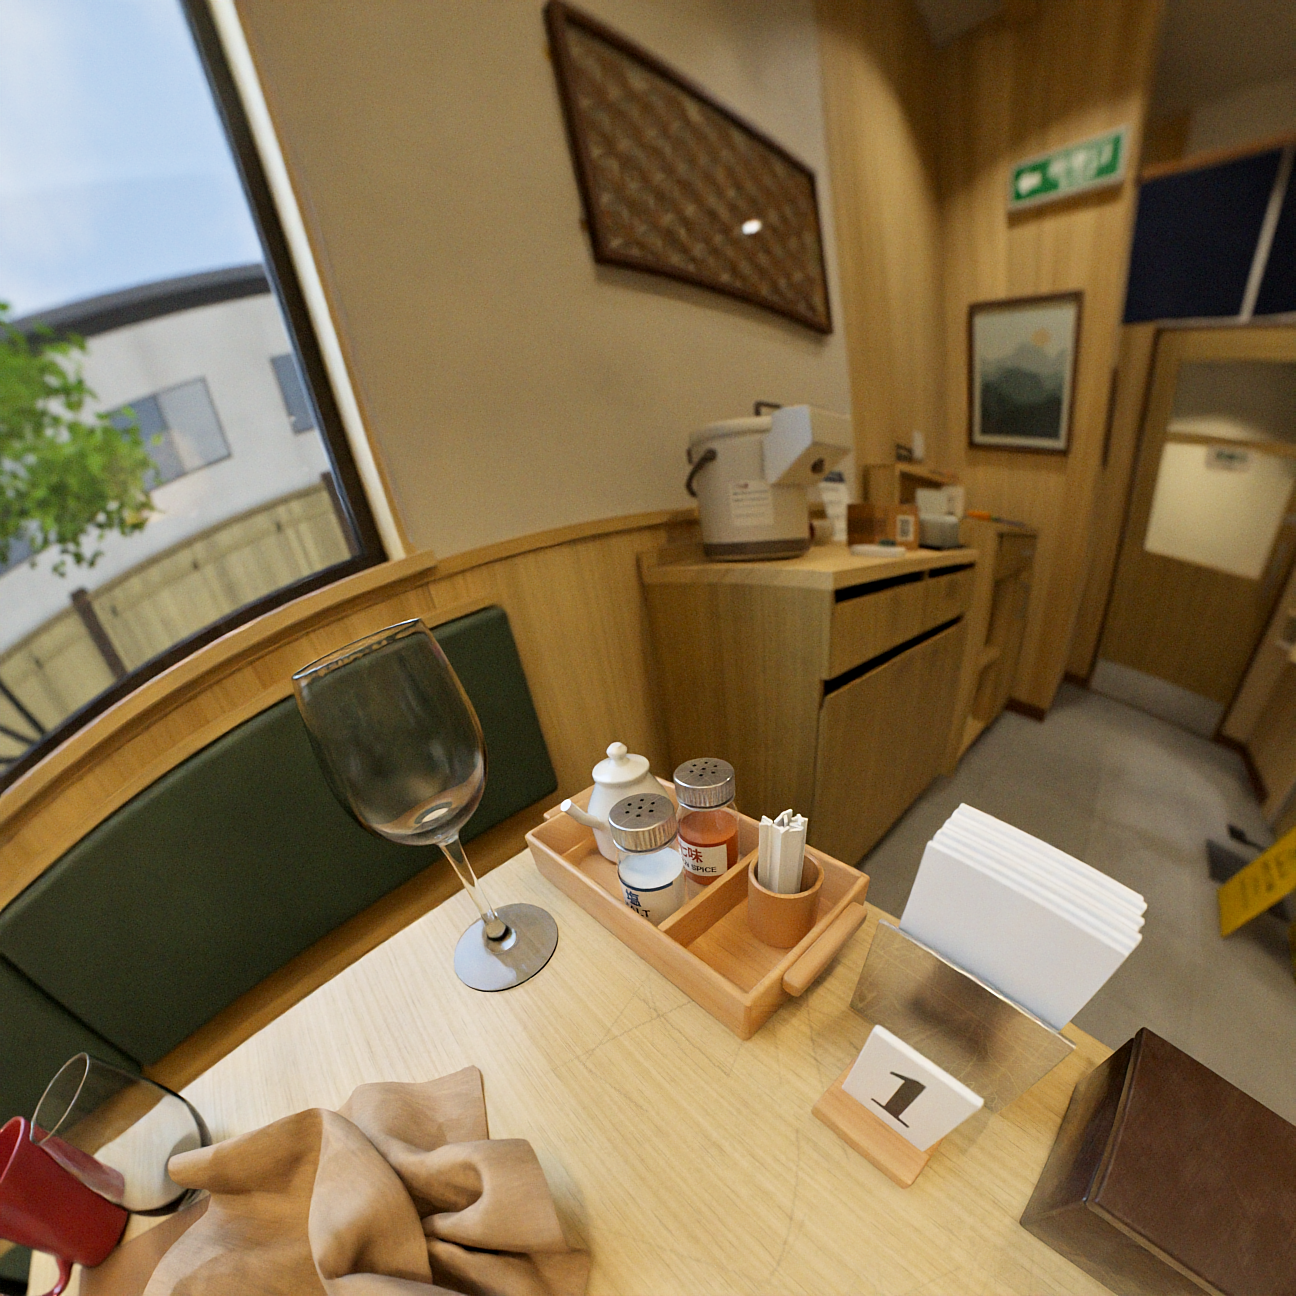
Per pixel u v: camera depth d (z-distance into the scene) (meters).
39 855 0.355
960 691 1.307
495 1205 0.149
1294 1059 0.459
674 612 0.841
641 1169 0.199
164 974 0.530
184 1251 0.126
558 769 0.971
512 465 0.580
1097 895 0.113
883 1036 0.152
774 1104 0.209
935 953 0.167
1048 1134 0.158
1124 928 0.102
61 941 0.392
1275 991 0.580
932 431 1.170
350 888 0.705
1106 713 1.746
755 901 0.256
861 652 0.707
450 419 0.479
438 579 0.623
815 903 0.246
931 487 1.304
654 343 0.549
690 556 0.864
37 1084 0.397
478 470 0.555
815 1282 0.147
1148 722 1.631
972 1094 0.127
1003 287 0.614
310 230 0.189
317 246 0.208
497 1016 0.279
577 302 0.436
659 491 0.760
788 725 0.802
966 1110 0.130
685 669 0.921
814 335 0.686
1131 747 1.486
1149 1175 0.090
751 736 0.893
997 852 0.140
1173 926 0.842
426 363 0.402
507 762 0.793
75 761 0.367
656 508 0.779
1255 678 1.049
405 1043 0.274
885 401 0.949
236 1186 0.159
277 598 0.544
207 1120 0.245
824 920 0.235
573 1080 0.240
